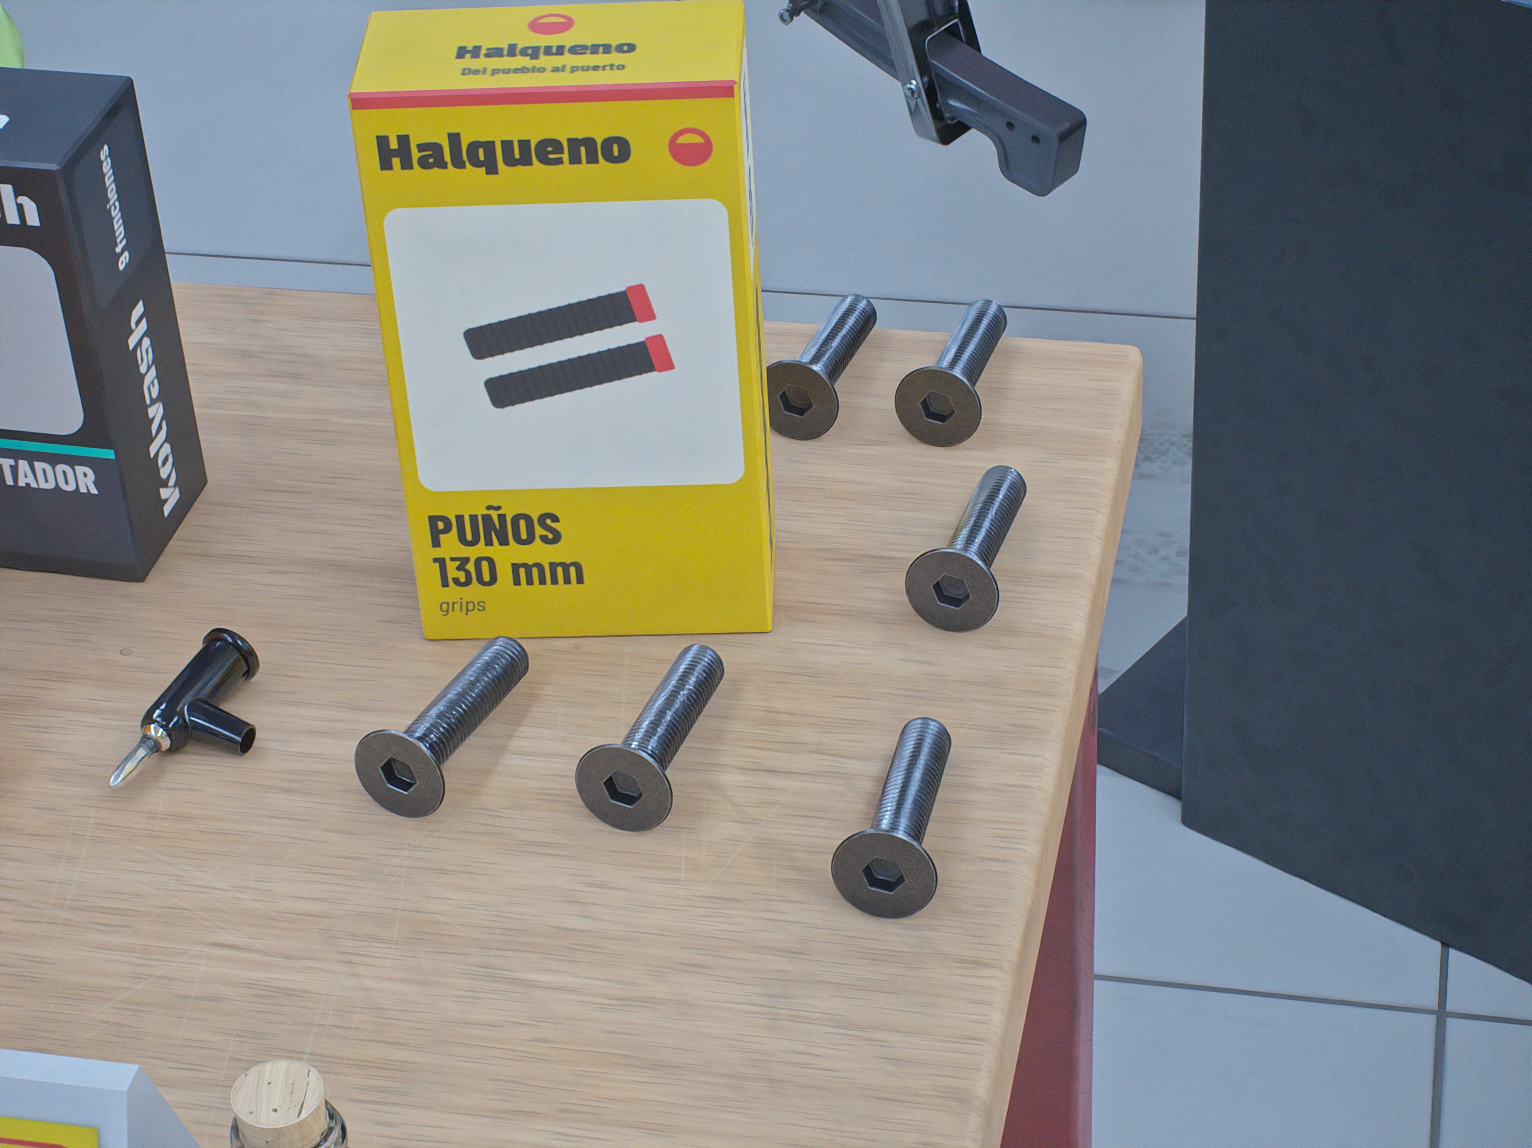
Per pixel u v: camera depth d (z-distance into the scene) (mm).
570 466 756
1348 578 1489
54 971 702
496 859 723
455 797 741
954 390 834
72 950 707
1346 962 1565
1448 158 1334
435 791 728
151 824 739
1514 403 1376
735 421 747
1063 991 961
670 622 783
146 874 726
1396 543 1459
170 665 787
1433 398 1403
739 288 726
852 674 769
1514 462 1392
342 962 699
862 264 2110
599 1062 670
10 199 752
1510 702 1463
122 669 787
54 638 798
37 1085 534
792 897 708
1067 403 857
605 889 713
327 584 810
